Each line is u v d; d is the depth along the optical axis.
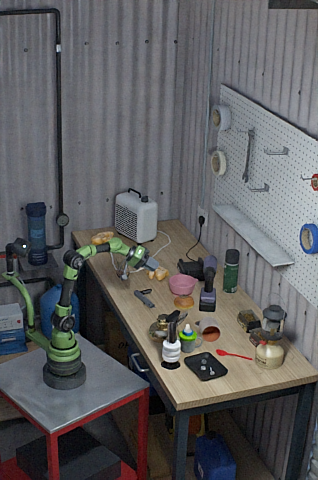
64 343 3.061
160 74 3.917
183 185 4.186
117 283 3.604
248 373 2.983
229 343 3.172
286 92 3.010
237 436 3.737
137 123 4.007
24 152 3.856
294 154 2.944
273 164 3.117
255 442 3.683
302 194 2.925
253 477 3.471
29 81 3.712
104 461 3.337
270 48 3.078
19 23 3.577
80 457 3.354
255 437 3.672
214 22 3.533
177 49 3.895
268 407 3.502
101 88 3.843
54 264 4.014
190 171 4.073
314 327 3.039
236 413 3.870
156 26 3.811
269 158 3.143
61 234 4.032
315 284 2.913
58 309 3.019
